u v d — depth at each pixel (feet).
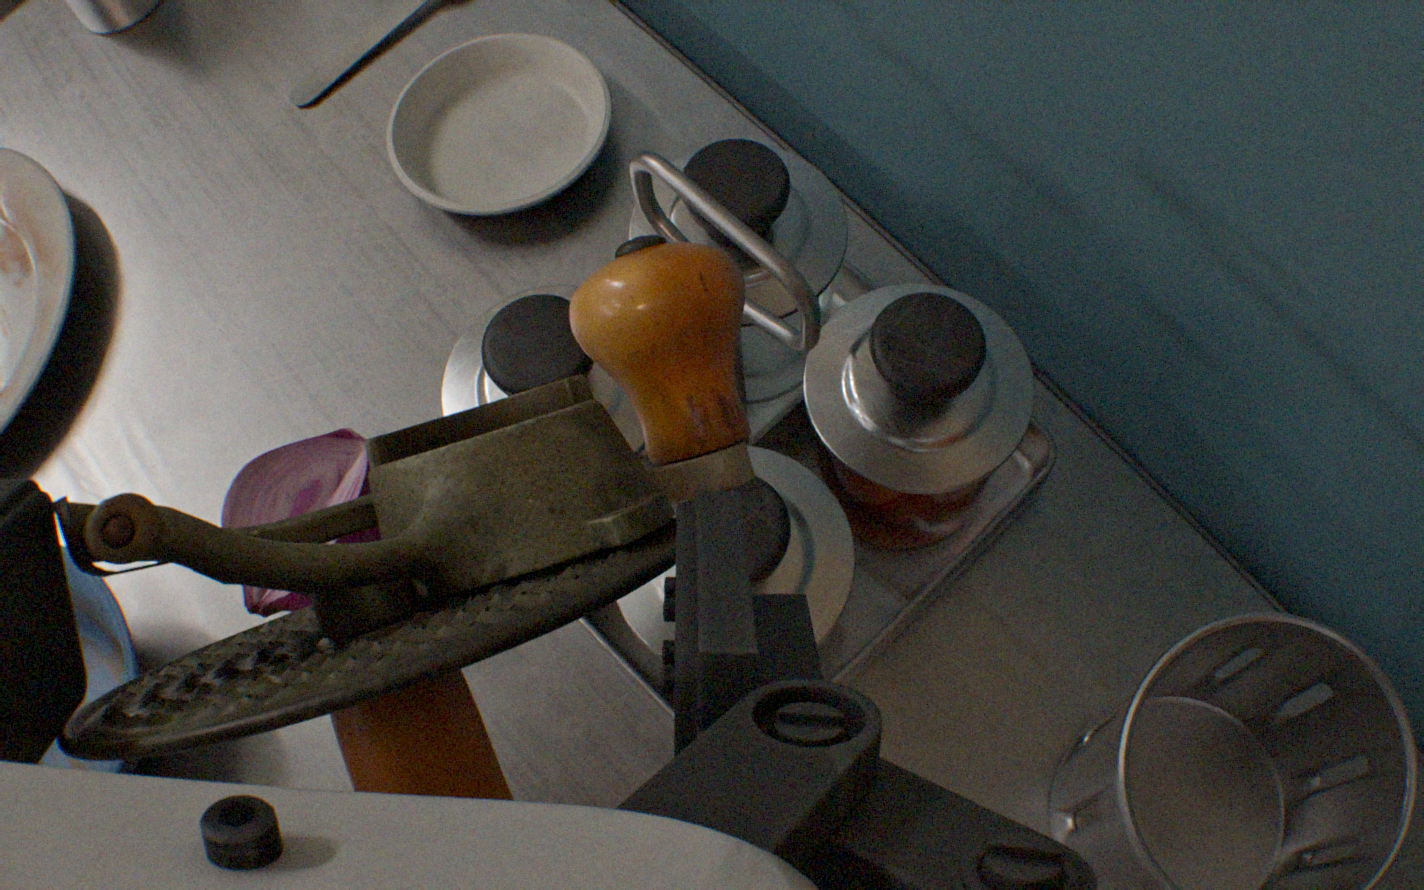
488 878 0.228
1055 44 1.402
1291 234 1.286
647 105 1.974
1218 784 1.527
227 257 1.901
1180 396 1.694
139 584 1.697
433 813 0.250
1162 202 1.442
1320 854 1.491
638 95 1.983
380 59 2.041
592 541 0.509
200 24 2.107
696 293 0.615
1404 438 1.337
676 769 0.308
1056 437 1.729
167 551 0.445
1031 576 1.655
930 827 0.316
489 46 1.958
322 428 1.779
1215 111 1.257
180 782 0.254
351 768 0.511
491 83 1.990
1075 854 0.305
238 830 0.220
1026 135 1.580
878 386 1.414
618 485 0.531
